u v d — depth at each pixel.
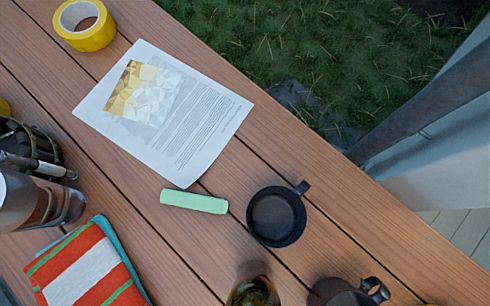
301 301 0.393
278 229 0.419
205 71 0.516
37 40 0.543
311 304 0.366
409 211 0.431
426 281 0.400
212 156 0.462
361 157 0.754
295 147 0.467
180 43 0.536
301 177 0.450
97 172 0.457
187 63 0.522
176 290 0.400
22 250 0.420
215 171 0.455
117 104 0.495
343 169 0.454
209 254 0.415
